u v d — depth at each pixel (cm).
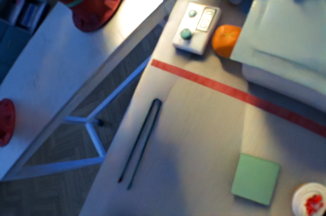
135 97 44.8
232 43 31.1
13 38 214.2
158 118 41.1
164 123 40.2
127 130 44.5
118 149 44.9
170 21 43.4
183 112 38.6
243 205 30.6
